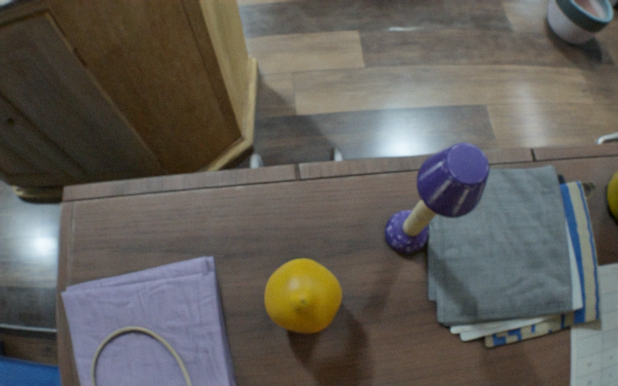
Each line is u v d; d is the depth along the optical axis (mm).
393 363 361
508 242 378
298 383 356
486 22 1564
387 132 1393
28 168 1069
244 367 361
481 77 1472
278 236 400
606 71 1510
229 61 1062
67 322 370
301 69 1475
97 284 374
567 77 1486
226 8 994
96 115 805
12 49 565
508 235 380
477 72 1479
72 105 771
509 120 1413
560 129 1405
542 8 1612
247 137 1308
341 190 415
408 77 1466
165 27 731
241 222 405
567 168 423
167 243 398
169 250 395
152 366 352
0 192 1327
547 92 1458
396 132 1393
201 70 911
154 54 766
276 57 1493
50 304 1199
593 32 1388
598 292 359
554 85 1470
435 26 1548
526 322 361
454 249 384
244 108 1323
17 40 544
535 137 1393
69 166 1057
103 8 592
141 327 359
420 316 375
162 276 379
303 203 411
